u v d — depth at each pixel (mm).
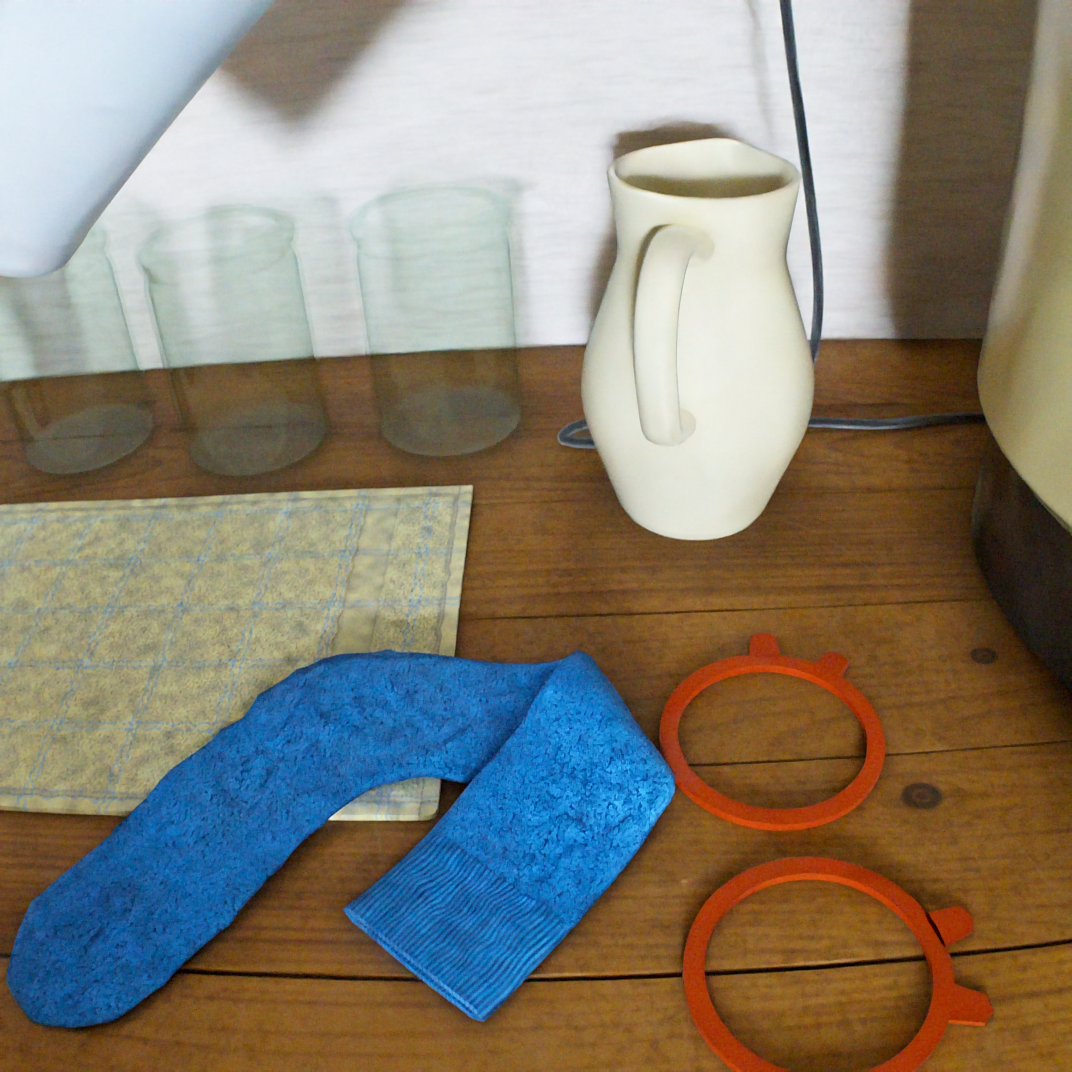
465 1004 341
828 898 371
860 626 491
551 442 640
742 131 652
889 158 659
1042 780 406
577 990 348
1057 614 434
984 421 631
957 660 467
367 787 417
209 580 542
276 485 619
